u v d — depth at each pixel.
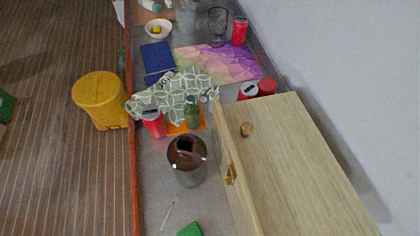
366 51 0.425
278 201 0.408
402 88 0.371
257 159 0.454
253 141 0.478
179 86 0.755
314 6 0.542
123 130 1.724
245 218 0.403
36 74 2.030
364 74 0.439
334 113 0.547
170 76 0.754
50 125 1.726
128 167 1.554
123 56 1.860
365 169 0.485
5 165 1.531
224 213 0.560
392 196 0.431
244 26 0.847
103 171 1.531
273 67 0.797
